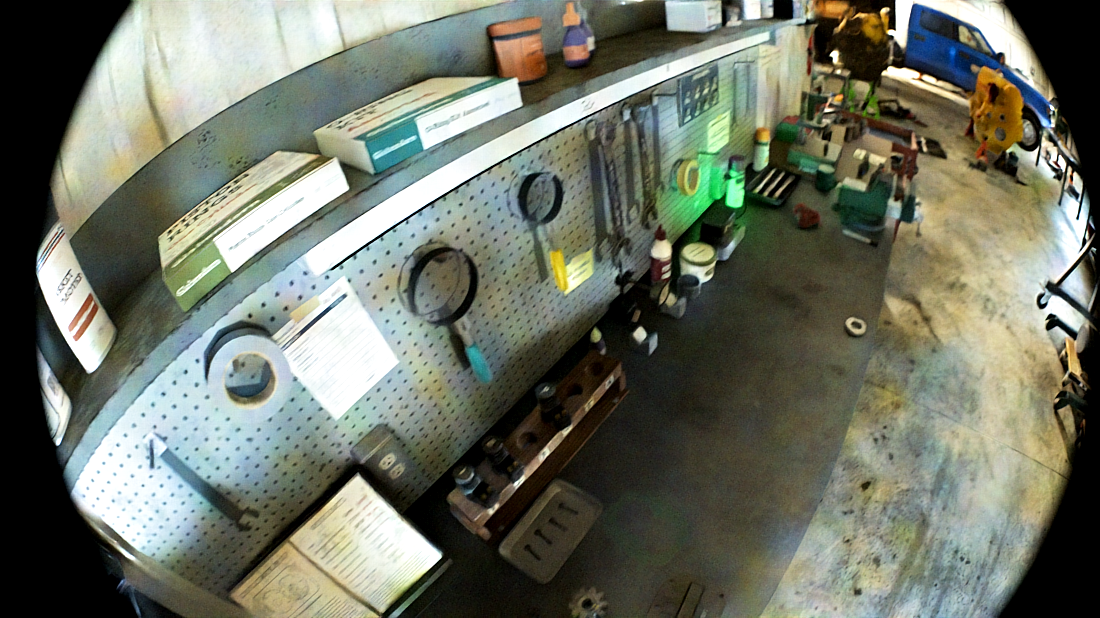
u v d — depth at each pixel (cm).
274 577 53.8
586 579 72.9
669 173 125.3
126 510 32.8
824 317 112.8
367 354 66.3
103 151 25.8
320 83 45.0
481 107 42.8
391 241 63.2
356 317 62.4
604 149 89.7
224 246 27.7
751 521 75.9
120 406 20.7
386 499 71.6
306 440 61.0
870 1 498.2
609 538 78.8
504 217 80.4
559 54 72.1
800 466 82.4
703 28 82.8
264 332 48.2
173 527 41.0
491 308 86.5
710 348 111.7
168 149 32.0
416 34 52.3
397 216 41.0
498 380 96.4
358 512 66.4
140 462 35.9
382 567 67.6
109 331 25.3
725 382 102.9
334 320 59.4
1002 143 327.9
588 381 94.9
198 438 44.6
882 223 139.1
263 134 41.8
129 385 21.4
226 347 42.0
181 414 41.7
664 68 68.0
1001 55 337.8
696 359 109.7
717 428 93.8
